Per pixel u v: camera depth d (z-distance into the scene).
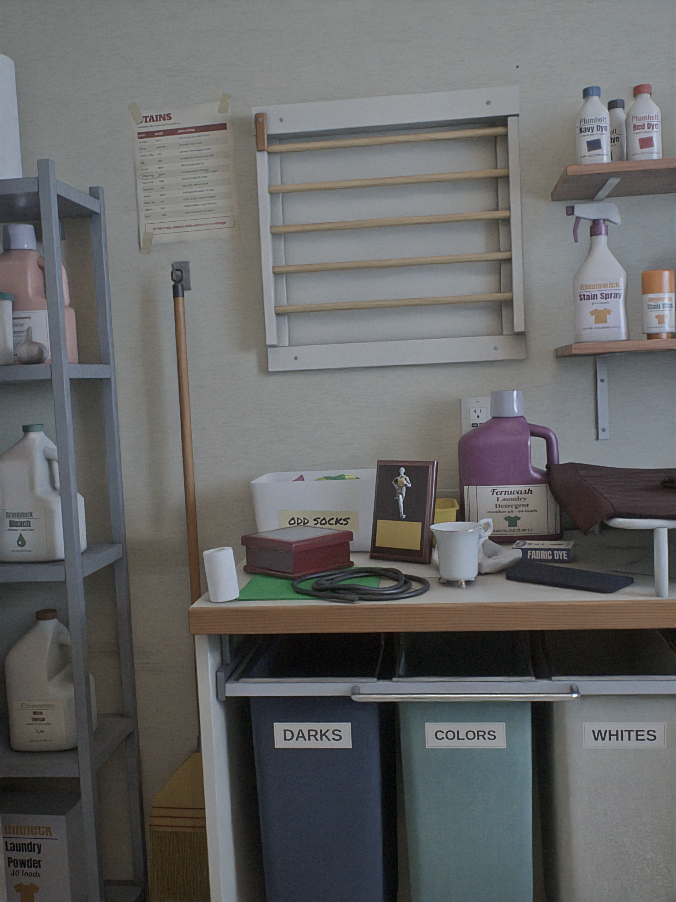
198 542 1.979
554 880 1.537
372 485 1.695
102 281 1.913
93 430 1.987
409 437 1.907
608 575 1.374
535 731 1.924
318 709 1.410
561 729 1.376
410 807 1.417
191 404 1.956
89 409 1.984
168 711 2.017
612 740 1.361
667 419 1.842
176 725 2.018
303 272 1.899
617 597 1.293
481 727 1.382
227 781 1.459
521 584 1.400
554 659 1.793
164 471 1.975
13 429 2.008
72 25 1.922
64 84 1.934
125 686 1.978
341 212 1.880
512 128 1.782
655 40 1.788
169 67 1.905
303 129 1.831
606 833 1.377
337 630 1.321
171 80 1.907
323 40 1.864
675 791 1.358
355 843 1.425
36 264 1.862
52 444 1.849
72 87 1.933
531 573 1.417
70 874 1.860
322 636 1.846
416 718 1.394
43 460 1.807
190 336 1.945
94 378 1.882
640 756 1.359
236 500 1.961
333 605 1.323
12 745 1.819
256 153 1.845
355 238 1.881
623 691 1.329
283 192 1.857
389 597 1.334
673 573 1.421
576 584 1.353
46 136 1.948
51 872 1.860
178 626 1.999
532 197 1.839
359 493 1.700
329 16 1.858
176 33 1.898
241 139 1.899
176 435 1.966
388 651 1.661
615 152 1.730
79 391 1.984
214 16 1.886
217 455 1.958
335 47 1.862
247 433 1.947
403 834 1.976
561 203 1.834
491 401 1.768
